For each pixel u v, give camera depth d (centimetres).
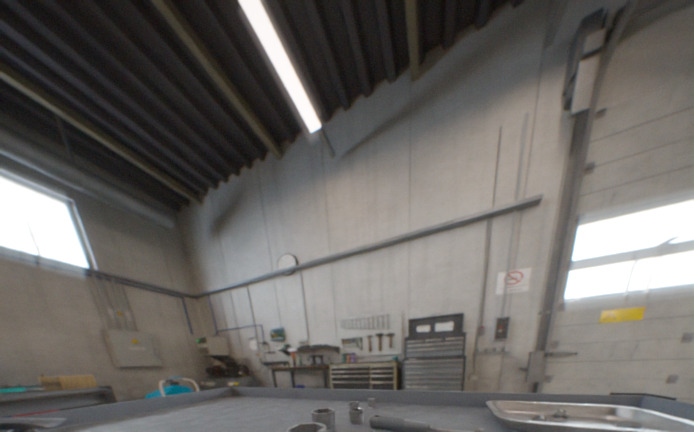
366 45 196.1
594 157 175.9
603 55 163.9
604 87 167.6
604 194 179.0
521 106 187.6
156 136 262.9
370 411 36.6
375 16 179.6
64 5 165.9
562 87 175.8
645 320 189.0
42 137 258.4
